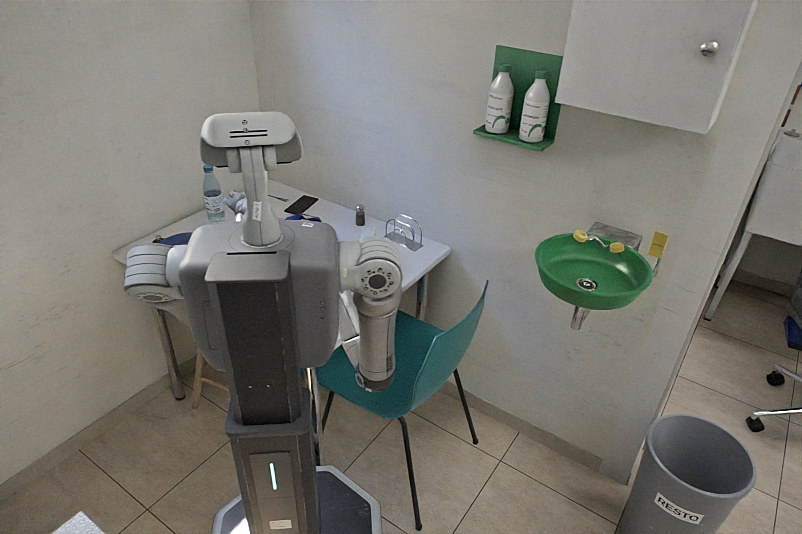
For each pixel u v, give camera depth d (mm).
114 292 2017
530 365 2071
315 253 1055
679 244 1555
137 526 1873
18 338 1784
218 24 1995
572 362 1953
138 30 1765
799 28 1201
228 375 1029
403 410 1712
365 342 1271
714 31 1163
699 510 1587
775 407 2414
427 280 2075
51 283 1812
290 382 1047
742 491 1545
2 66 1496
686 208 1502
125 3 1704
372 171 2090
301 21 1966
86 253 1877
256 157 972
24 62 1535
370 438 2205
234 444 1114
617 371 1862
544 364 2030
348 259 1127
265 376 1025
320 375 1826
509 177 1768
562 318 1894
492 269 1972
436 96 1789
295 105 2166
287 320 972
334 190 2253
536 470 2108
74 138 1716
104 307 2004
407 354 1959
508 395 2207
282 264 943
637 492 1764
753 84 1293
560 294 1418
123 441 2154
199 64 1987
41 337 1846
